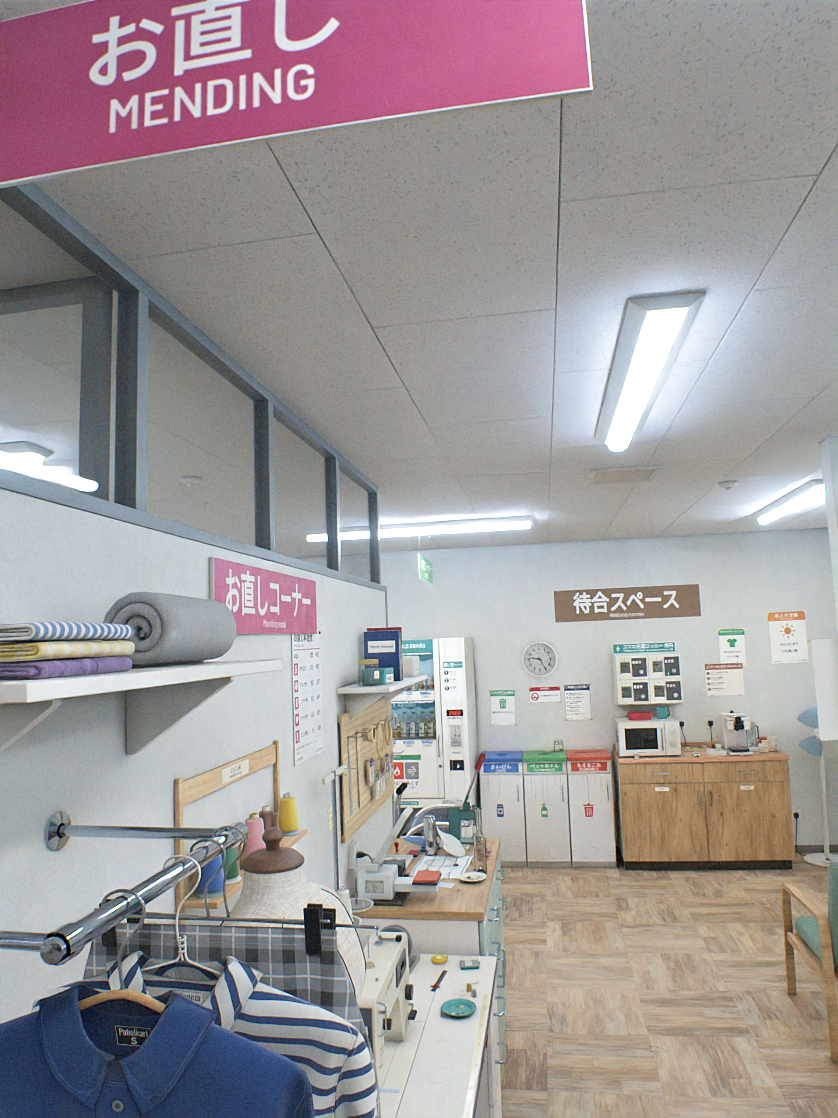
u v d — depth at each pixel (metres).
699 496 4.400
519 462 3.369
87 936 0.711
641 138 1.161
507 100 0.564
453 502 4.305
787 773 5.455
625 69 1.011
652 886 5.233
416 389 2.329
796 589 6.027
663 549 6.236
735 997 3.564
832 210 1.376
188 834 1.099
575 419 2.720
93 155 0.621
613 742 6.146
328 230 1.401
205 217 1.338
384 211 1.345
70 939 0.683
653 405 2.580
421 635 6.503
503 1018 3.200
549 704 6.263
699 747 5.927
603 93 1.058
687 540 6.211
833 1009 3.007
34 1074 0.777
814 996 3.518
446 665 5.711
